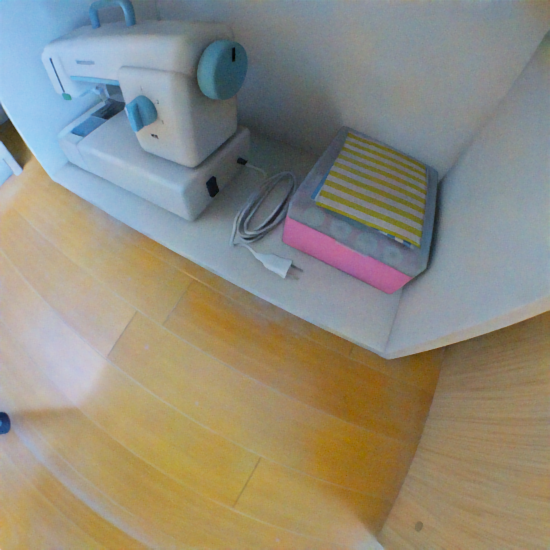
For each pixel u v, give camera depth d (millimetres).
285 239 327
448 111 265
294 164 414
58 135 298
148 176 275
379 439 253
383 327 303
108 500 175
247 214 348
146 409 236
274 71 327
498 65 183
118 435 216
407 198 292
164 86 181
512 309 122
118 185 336
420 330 230
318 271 327
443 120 279
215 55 171
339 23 232
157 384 252
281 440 243
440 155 323
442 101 259
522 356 176
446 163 328
